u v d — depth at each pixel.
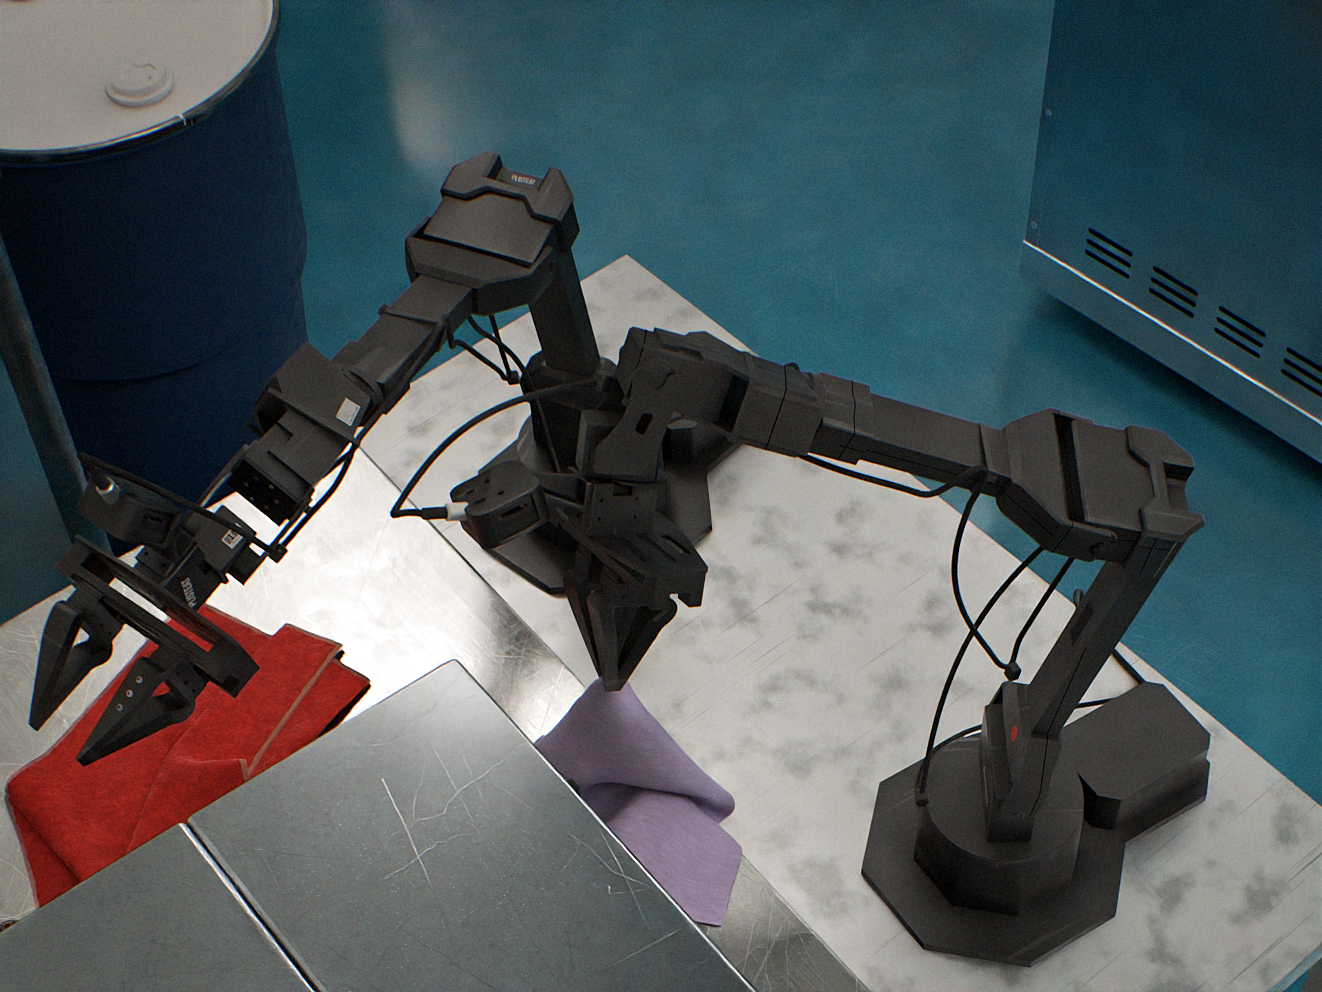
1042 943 1.742
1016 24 3.179
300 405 1.386
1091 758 1.774
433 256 1.524
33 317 2.204
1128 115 2.495
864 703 1.865
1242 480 2.728
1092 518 1.381
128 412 2.336
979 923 1.750
